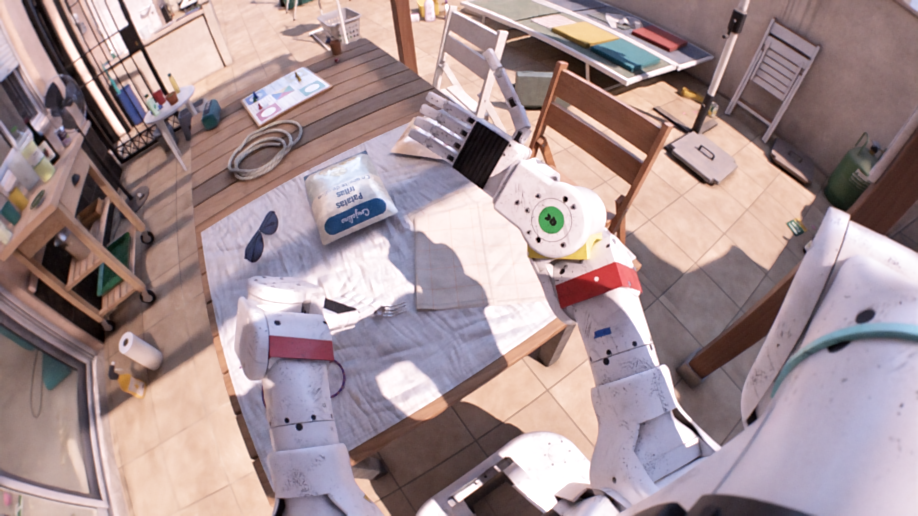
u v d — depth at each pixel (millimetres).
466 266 778
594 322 386
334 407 612
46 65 1192
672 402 338
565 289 412
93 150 1544
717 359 1129
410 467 1187
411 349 679
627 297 379
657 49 2422
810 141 2103
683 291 1571
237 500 1055
